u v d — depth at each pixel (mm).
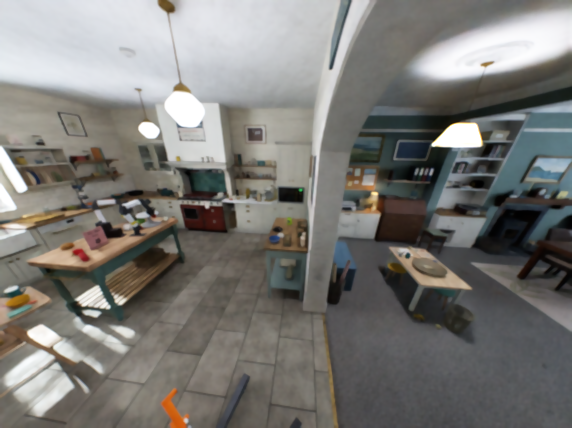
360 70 759
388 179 4009
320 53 1623
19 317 1412
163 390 1585
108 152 4188
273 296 2625
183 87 1246
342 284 2337
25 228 2597
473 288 2855
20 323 2155
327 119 1194
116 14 1193
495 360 1864
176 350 1900
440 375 1729
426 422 1426
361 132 3781
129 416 1428
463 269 3318
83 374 1685
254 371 1733
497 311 2445
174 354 1863
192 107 1262
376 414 1464
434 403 1535
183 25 1288
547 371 1778
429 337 2083
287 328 2157
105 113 4076
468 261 3567
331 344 1987
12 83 2572
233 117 3934
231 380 1664
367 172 4091
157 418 1421
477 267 3379
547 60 1667
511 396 1589
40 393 1551
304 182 3775
